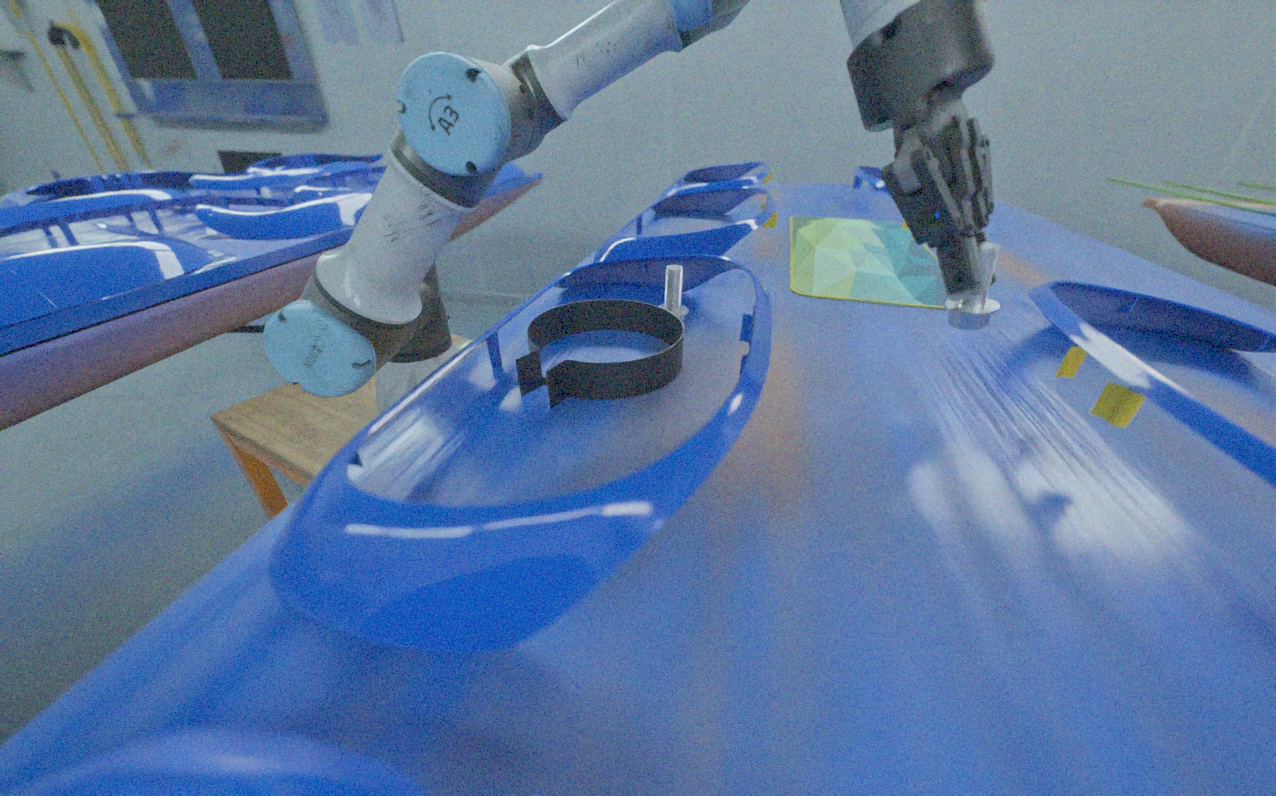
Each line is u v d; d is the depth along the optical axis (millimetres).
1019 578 218
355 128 2304
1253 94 1581
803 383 369
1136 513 254
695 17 309
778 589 211
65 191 946
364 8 2024
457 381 364
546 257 2437
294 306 405
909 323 475
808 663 183
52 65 2481
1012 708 171
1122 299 438
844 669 182
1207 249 1021
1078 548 233
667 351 348
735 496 261
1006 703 172
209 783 119
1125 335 457
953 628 197
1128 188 1780
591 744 159
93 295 495
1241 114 1612
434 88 315
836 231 811
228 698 170
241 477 1390
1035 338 448
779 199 1095
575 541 180
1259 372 395
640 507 185
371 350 433
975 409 340
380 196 374
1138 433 318
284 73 2206
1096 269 646
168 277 557
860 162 1923
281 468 565
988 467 285
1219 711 171
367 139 2319
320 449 554
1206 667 184
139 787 118
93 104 2526
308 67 2170
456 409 331
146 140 2592
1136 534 242
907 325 470
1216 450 303
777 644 190
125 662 180
